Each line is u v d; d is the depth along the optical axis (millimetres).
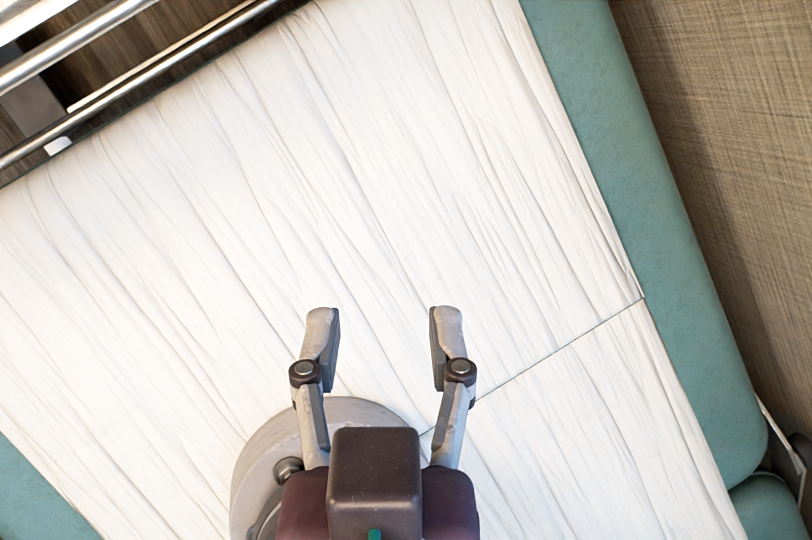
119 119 480
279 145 486
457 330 261
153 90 1197
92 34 323
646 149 550
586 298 576
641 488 652
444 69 494
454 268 543
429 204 523
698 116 602
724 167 609
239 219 497
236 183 488
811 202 524
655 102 656
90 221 475
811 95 462
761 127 530
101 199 472
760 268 647
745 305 716
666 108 644
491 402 588
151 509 554
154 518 557
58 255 478
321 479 189
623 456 636
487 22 489
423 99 497
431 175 516
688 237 585
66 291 487
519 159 526
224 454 552
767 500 701
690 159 655
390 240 525
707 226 697
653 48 608
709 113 584
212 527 571
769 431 700
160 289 501
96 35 325
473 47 493
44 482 531
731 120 561
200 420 539
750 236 632
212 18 1181
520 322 570
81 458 529
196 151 475
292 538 174
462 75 498
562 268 563
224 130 474
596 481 639
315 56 472
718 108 568
